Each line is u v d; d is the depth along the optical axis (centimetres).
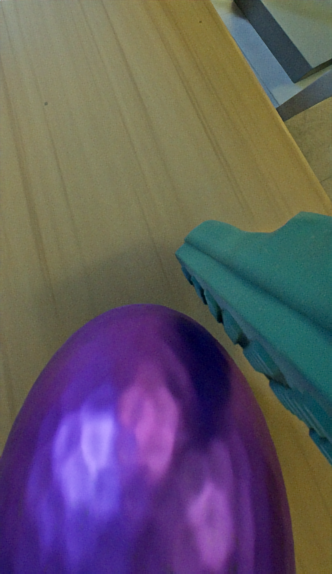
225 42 9.5
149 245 7.4
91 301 7.0
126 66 9.4
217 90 8.9
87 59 9.6
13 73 9.5
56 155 8.4
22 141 8.6
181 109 8.7
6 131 8.8
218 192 7.8
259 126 8.4
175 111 8.7
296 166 7.9
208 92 8.9
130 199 7.8
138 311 5.2
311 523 5.5
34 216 7.8
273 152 8.1
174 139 8.4
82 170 8.2
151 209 7.7
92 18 10.2
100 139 8.5
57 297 7.1
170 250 7.3
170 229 7.5
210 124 8.5
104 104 8.9
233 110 8.6
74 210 7.8
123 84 9.1
